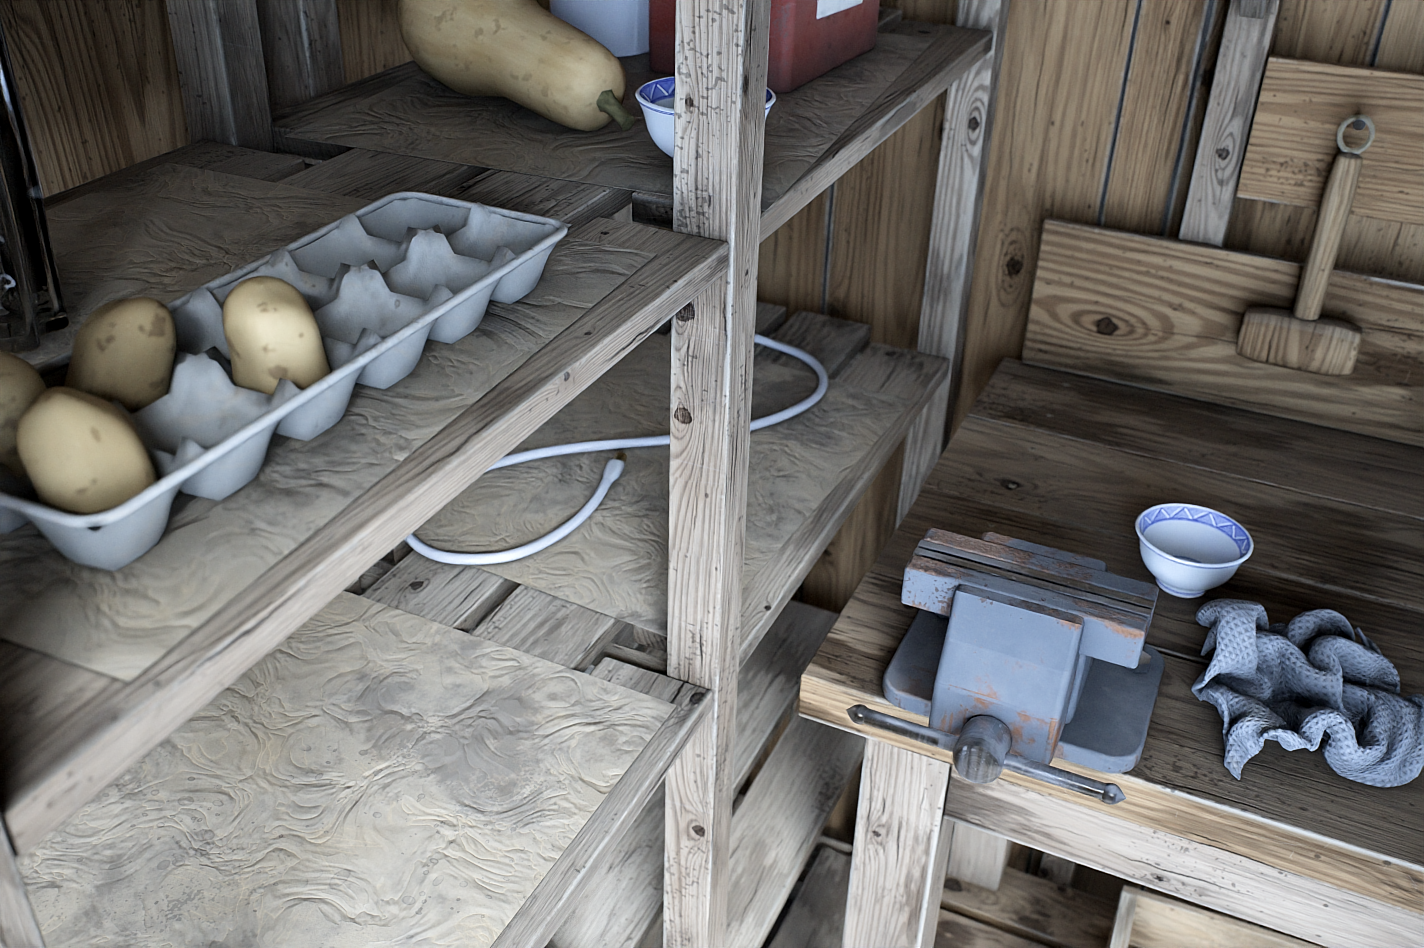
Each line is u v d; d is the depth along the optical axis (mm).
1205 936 1373
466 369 590
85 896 733
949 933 1547
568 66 850
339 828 780
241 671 438
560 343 618
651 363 1304
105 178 790
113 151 897
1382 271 1227
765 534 1055
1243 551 991
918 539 1064
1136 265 1242
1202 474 1164
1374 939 876
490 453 551
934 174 1363
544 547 1027
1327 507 1123
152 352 498
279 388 501
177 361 518
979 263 1387
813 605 1691
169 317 506
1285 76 1116
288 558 467
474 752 837
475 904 736
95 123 878
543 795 807
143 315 494
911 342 1462
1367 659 895
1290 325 1161
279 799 799
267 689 883
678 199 734
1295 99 1121
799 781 1353
